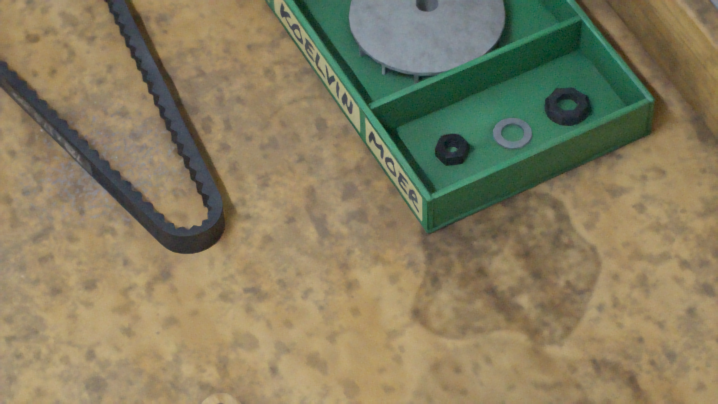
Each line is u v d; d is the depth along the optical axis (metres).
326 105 1.238
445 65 1.233
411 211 1.189
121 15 1.267
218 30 1.277
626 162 1.206
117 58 1.266
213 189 1.182
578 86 1.237
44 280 1.167
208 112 1.238
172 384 1.123
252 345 1.137
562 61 1.249
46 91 1.252
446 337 1.136
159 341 1.140
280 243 1.178
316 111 1.236
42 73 1.261
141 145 1.224
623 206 1.187
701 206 1.185
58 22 1.286
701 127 1.220
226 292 1.159
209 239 1.172
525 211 1.185
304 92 1.245
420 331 1.139
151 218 1.170
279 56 1.263
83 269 1.171
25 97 1.227
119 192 1.187
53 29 1.283
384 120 1.210
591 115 1.223
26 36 1.280
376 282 1.160
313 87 1.247
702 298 1.147
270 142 1.223
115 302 1.157
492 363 1.125
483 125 1.221
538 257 1.166
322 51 1.223
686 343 1.129
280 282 1.162
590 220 1.181
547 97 1.225
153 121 1.235
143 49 1.248
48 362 1.134
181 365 1.130
